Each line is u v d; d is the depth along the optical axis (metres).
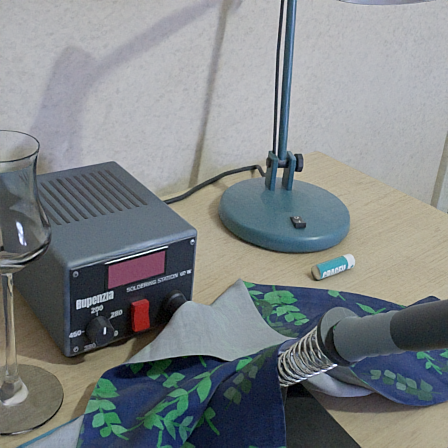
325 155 0.991
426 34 1.127
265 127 0.953
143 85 0.789
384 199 0.885
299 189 0.831
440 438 0.534
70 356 0.560
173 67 0.807
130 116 0.793
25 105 0.700
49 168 0.747
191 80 0.833
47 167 0.745
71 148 0.756
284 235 0.742
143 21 0.756
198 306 0.585
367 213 0.847
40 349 0.578
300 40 0.934
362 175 0.943
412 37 1.104
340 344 0.415
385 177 1.210
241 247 0.750
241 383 0.497
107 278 0.546
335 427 0.513
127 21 0.742
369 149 1.144
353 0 0.574
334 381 0.537
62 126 0.738
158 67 0.793
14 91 0.686
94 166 0.670
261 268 0.718
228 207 0.784
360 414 0.548
